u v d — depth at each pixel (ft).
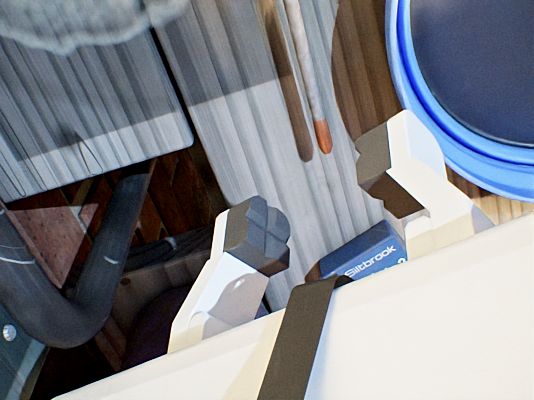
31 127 0.864
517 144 0.897
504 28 0.793
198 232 1.060
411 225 0.361
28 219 1.115
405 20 0.758
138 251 1.070
